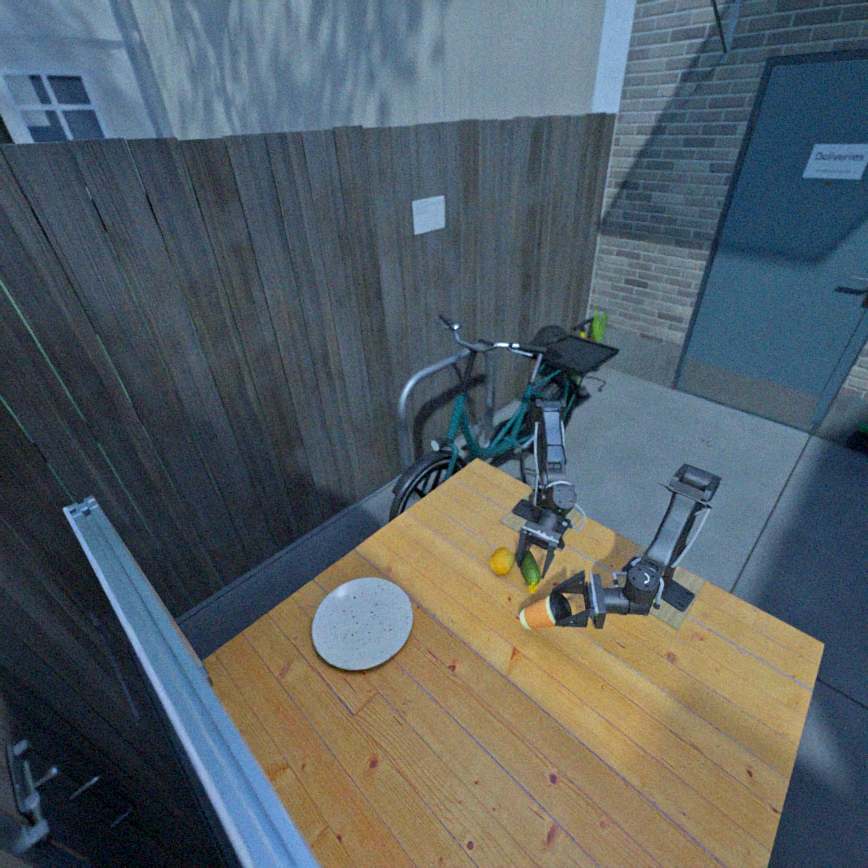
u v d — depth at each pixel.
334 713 1.048
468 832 0.869
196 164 1.479
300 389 2.106
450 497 1.626
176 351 1.651
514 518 1.519
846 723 1.696
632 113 3.058
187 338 1.662
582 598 1.275
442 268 2.470
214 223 1.582
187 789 1.515
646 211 3.259
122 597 0.643
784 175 2.667
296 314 1.945
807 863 1.390
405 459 2.540
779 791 0.908
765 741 0.978
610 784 0.923
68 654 1.139
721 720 1.012
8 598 0.971
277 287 1.838
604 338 3.935
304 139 1.693
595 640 1.173
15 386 1.364
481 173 2.409
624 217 3.383
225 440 1.928
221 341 1.757
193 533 1.983
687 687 1.071
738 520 2.523
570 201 3.106
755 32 2.500
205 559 2.079
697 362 3.474
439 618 1.240
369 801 0.912
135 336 1.539
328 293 2.020
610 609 1.014
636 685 1.078
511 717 1.030
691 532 2.464
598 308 3.851
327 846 0.859
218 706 0.520
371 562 1.402
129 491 1.718
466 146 2.265
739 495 2.682
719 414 3.379
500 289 2.913
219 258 1.637
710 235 3.048
